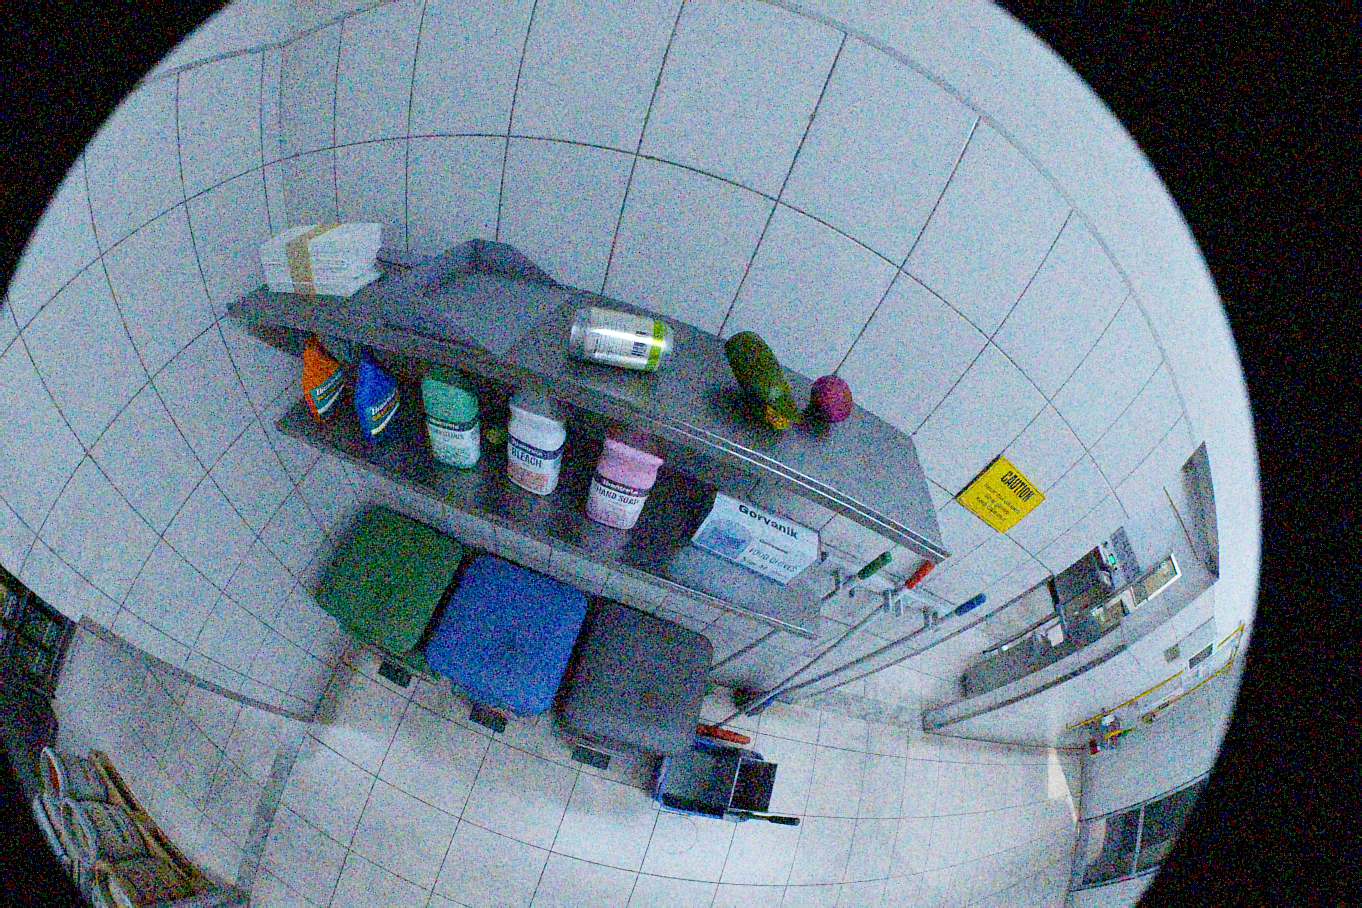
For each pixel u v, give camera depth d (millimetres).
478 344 428
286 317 422
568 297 550
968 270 329
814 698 1892
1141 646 572
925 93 162
